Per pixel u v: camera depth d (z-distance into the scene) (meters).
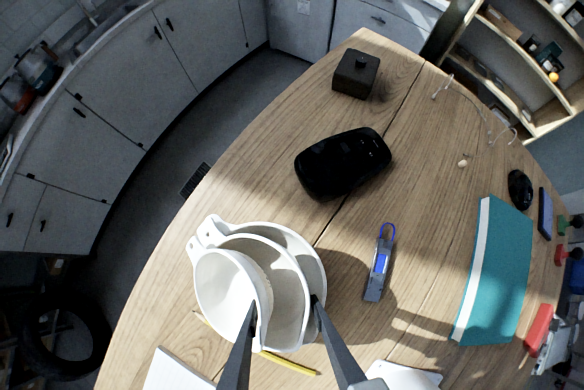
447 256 0.208
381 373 0.159
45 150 0.360
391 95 0.272
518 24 0.524
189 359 0.153
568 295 0.805
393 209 0.221
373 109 0.260
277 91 1.374
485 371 0.153
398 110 0.268
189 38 0.830
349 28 0.992
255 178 0.221
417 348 0.174
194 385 0.135
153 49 0.679
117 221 1.015
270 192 0.218
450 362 0.165
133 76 0.676
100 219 0.874
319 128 0.245
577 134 0.622
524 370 0.140
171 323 0.165
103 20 0.456
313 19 1.033
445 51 0.936
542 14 0.347
